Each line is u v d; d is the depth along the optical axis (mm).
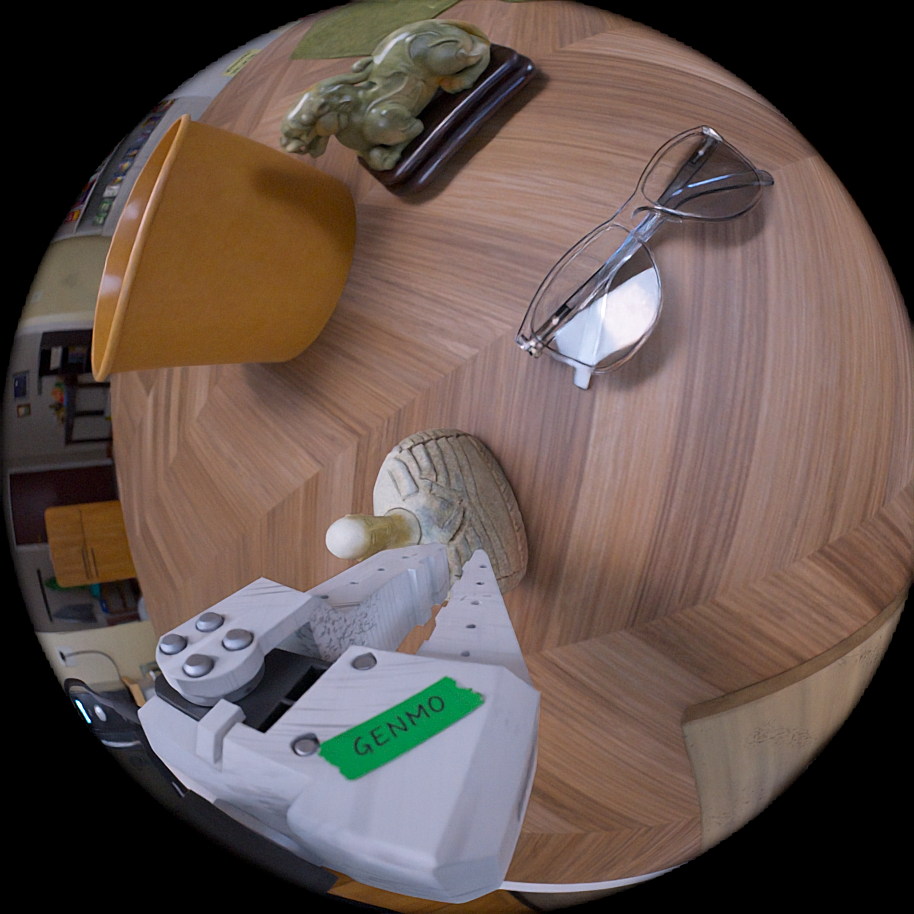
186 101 893
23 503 2729
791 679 117
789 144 101
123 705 60
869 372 105
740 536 143
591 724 180
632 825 162
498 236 195
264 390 317
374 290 243
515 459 198
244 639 65
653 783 159
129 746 559
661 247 153
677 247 149
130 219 222
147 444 548
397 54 133
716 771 126
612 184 160
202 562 427
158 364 209
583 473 180
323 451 276
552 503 189
